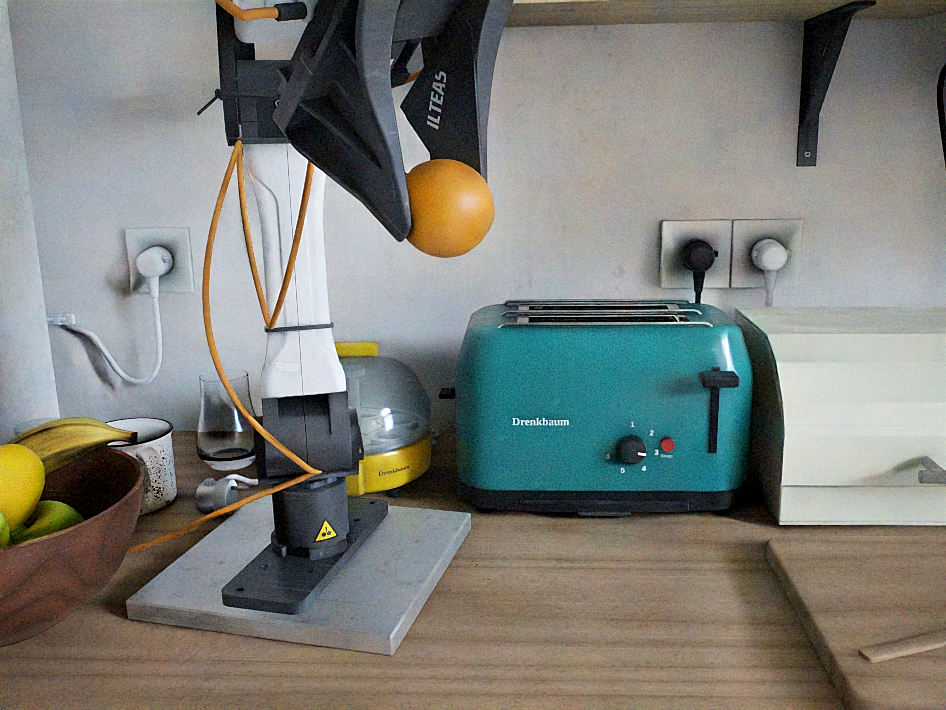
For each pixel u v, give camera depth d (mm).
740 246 1055
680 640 665
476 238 448
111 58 1062
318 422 704
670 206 1059
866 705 563
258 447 707
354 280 1106
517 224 1076
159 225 1106
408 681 622
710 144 1039
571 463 858
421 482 976
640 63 1023
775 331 888
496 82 1039
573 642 665
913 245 1050
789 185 1044
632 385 837
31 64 1070
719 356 832
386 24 393
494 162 1061
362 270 1102
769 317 953
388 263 1098
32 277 1060
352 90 423
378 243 1093
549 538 836
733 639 664
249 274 1113
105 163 1093
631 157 1048
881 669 591
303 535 739
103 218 1109
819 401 818
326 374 703
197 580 732
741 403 843
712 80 1022
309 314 697
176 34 1050
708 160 1043
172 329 1137
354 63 401
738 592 731
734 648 652
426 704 597
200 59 1055
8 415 1010
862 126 1022
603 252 1077
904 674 585
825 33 955
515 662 642
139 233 1101
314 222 695
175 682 625
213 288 1121
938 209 1038
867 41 1000
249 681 625
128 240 1104
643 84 1028
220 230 1103
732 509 890
